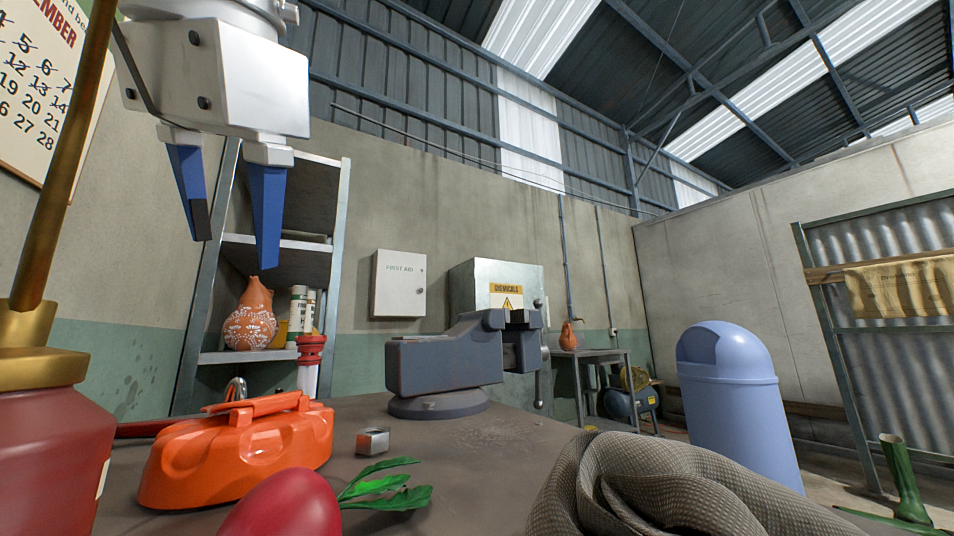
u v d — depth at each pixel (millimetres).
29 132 334
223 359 871
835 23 3710
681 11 3333
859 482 1912
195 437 212
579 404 2167
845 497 1749
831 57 4129
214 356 862
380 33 2639
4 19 297
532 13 3163
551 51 3551
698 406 1639
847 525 131
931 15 3751
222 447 201
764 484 139
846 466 2135
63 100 372
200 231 217
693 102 3771
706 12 3392
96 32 105
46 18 340
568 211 3390
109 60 440
